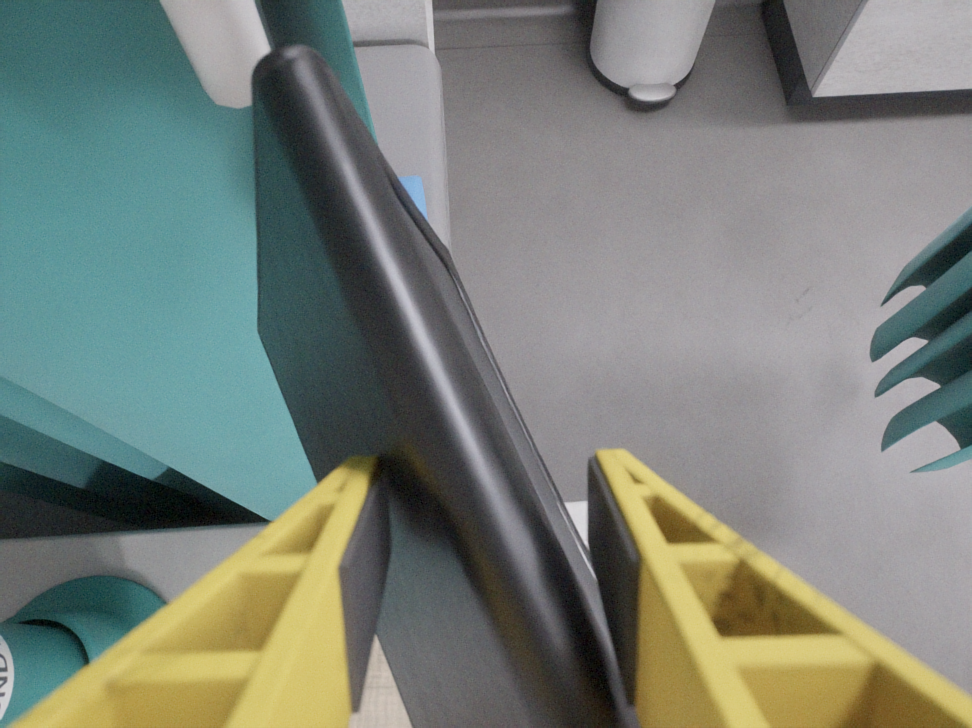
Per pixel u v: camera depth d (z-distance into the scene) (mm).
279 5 239
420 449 81
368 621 80
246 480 349
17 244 162
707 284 1492
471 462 80
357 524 79
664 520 82
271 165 101
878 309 1470
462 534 78
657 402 1396
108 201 169
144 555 460
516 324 1459
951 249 1084
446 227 1040
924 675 50
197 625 62
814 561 1285
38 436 443
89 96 150
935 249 1038
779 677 53
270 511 420
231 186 202
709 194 1574
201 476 334
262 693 50
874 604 1258
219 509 763
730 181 1586
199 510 710
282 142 92
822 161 1606
